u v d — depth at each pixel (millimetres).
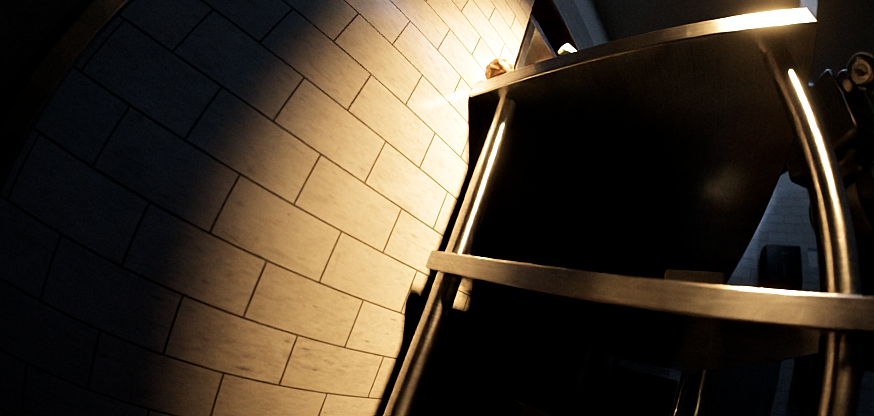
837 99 288
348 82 379
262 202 309
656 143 451
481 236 597
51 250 139
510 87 492
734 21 210
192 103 242
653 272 1000
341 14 360
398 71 439
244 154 290
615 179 606
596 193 692
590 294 254
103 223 182
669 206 595
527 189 730
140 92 199
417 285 480
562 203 812
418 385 369
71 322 150
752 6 896
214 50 250
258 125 299
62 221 149
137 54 188
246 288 295
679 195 542
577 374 973
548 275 295
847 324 79
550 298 314
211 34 244
